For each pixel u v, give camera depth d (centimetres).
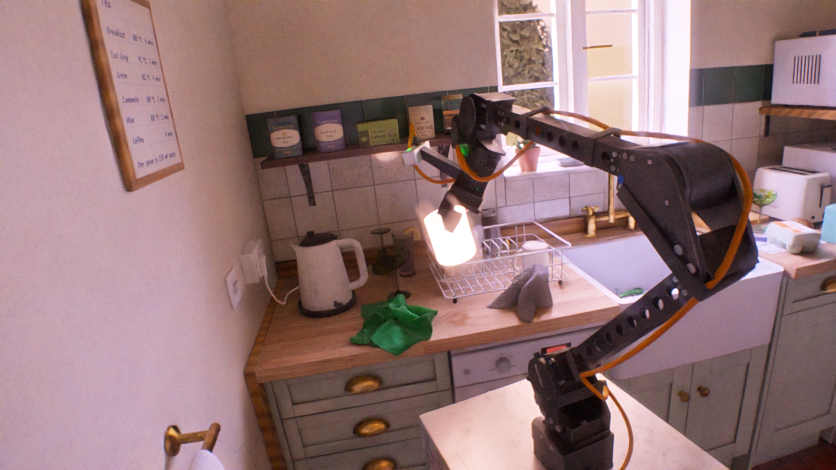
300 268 135.0
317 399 121.2
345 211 169.3
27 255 43.7
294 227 167.8
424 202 173.3
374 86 158.7
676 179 40.3
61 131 52.1
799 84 167.9
